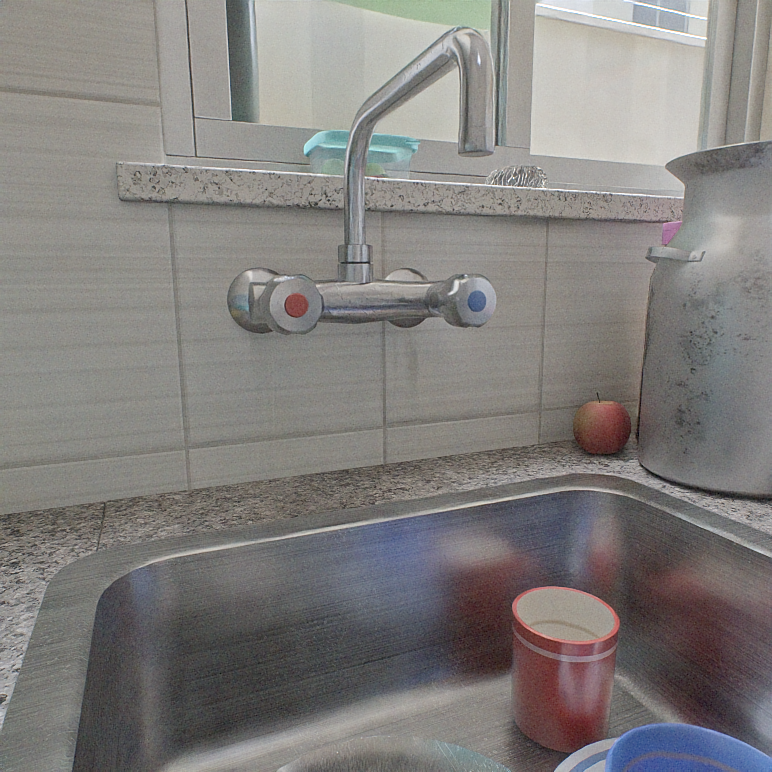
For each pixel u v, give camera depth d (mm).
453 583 509
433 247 609
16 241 470
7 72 450
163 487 545
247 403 562
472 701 501
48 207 475
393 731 469
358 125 466
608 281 702
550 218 652
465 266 626
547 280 669
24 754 238
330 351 585
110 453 522
